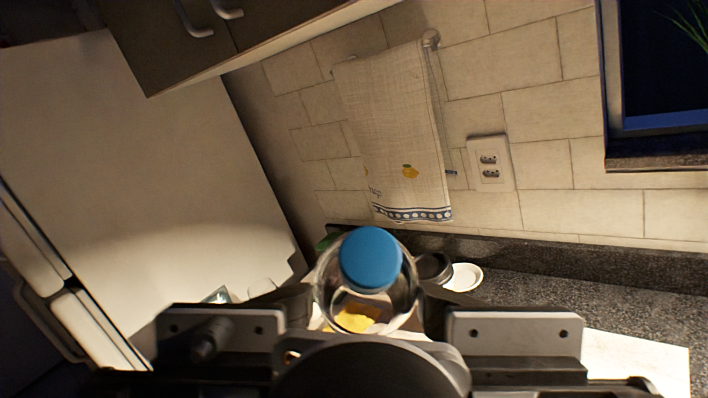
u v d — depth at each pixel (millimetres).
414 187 763
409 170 748
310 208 1180
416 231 932
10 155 688
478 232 824
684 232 579
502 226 778
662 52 1369
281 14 429
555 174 656
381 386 72
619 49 560
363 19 724
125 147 840
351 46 772
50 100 734
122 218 837
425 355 92
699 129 544
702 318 562
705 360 507
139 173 864
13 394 2553
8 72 684
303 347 100
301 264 1253
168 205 915
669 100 1429
